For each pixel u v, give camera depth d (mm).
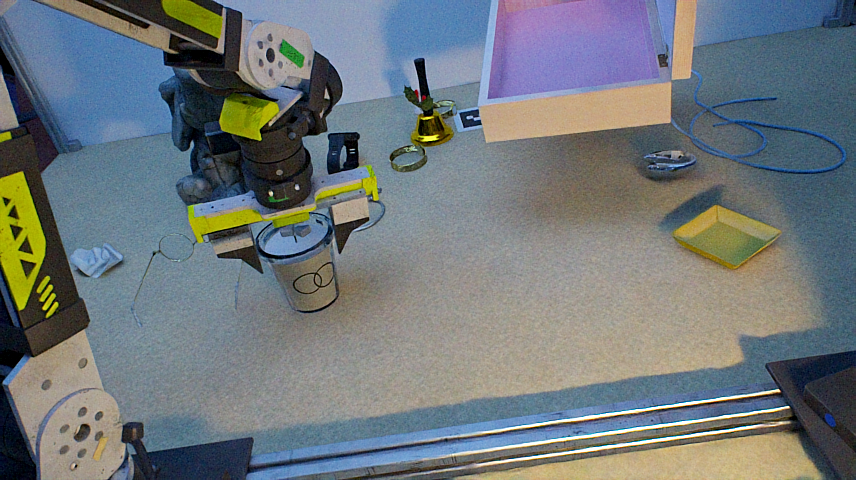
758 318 649
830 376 519
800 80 1057
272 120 567
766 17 1210
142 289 849
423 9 1167
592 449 542
